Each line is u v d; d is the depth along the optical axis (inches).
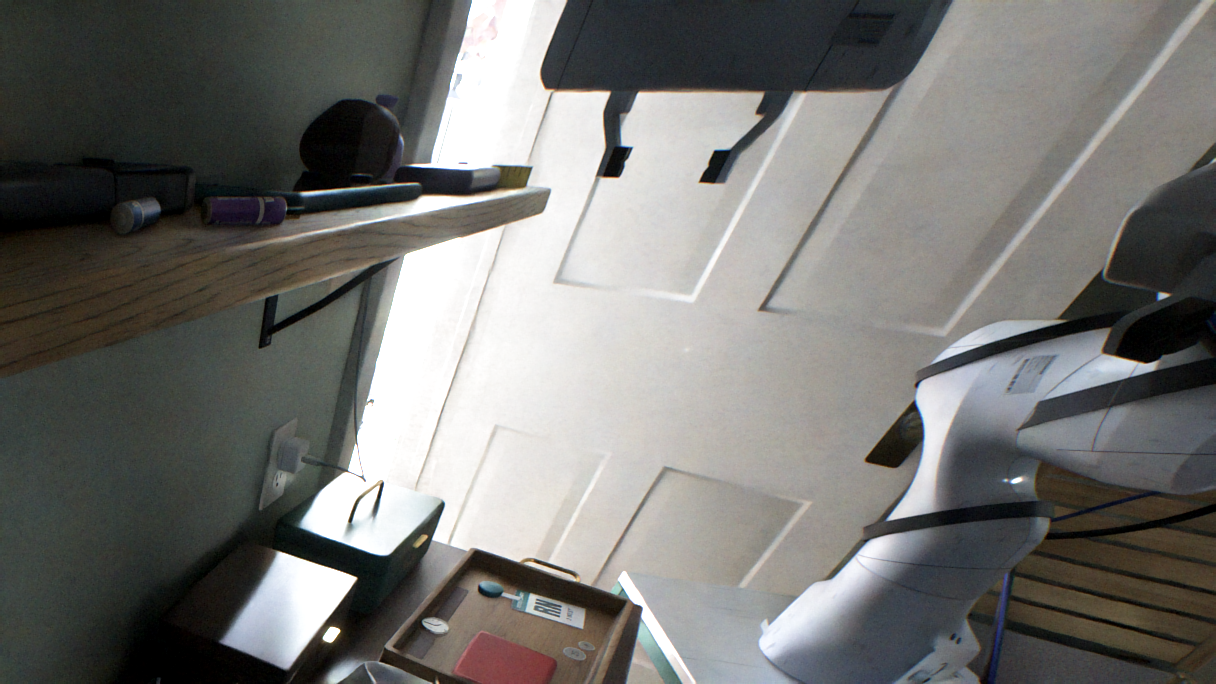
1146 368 21.21
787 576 57.14
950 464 26.05
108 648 28.50
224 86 19.46
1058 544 50.20
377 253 13.85
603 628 31.83
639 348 56.17
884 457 49.83
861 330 47.59
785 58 14.95
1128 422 21.60
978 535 25.67
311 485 41.34
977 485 25.81
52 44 14.44
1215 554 46.28
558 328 59.17
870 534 28.95
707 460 56.85
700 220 50.20
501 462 67.81
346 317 34.44
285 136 23.06
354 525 32.78
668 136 49.17
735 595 37.23
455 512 73.40
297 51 21.58
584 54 16.88
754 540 57.49
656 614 35.49
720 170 16.64
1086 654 51.06
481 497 70.86
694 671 31.71
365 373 38.71
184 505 28.62
